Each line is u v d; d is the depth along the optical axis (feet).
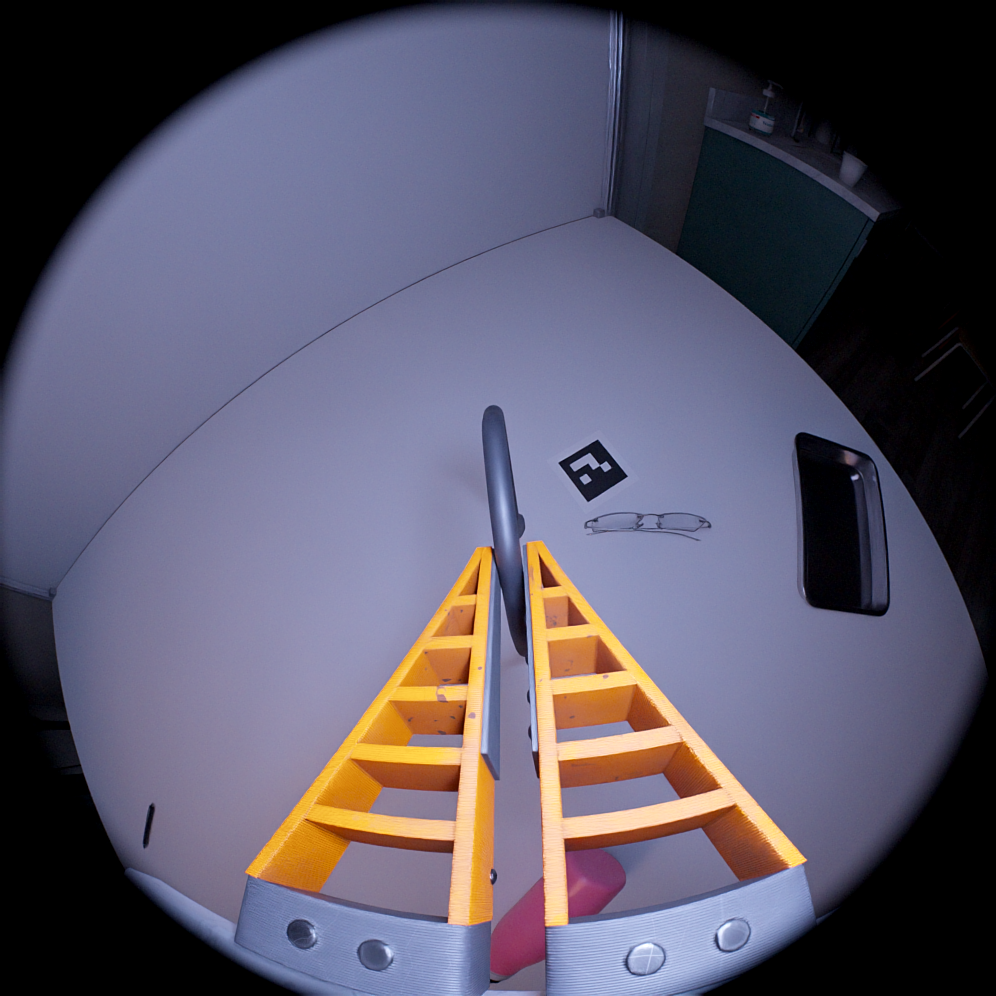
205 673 1.285
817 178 1.463
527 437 1.495
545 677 0.192
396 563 1.375
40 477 1.076
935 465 3.449
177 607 1.403
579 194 1.858
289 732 1.185
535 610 0.239
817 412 1.413
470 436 1.523
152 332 1.164
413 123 1.077
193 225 0.931
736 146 1.843
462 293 1.843
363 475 1.515
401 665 0.212
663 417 1.471
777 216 2.085
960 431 3.546
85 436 1.209
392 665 1.251
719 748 1.029
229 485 1.590
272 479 1.566
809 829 0.822
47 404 0.909
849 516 1.230
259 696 1.240
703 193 2.549
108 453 1.395
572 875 0.755
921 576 1.073
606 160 1.648
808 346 3.328
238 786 1.104
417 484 1.474
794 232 2.056
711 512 1.317
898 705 0.911
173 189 0.738
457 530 1.394
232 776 1.121
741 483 1.341
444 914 0.891
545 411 1.529
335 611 1.334
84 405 1.103
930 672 0.911
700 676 1.129
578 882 0.731
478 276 1.886
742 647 1.139
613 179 1.768
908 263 5.417
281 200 1.101
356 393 1.672
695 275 1.779
